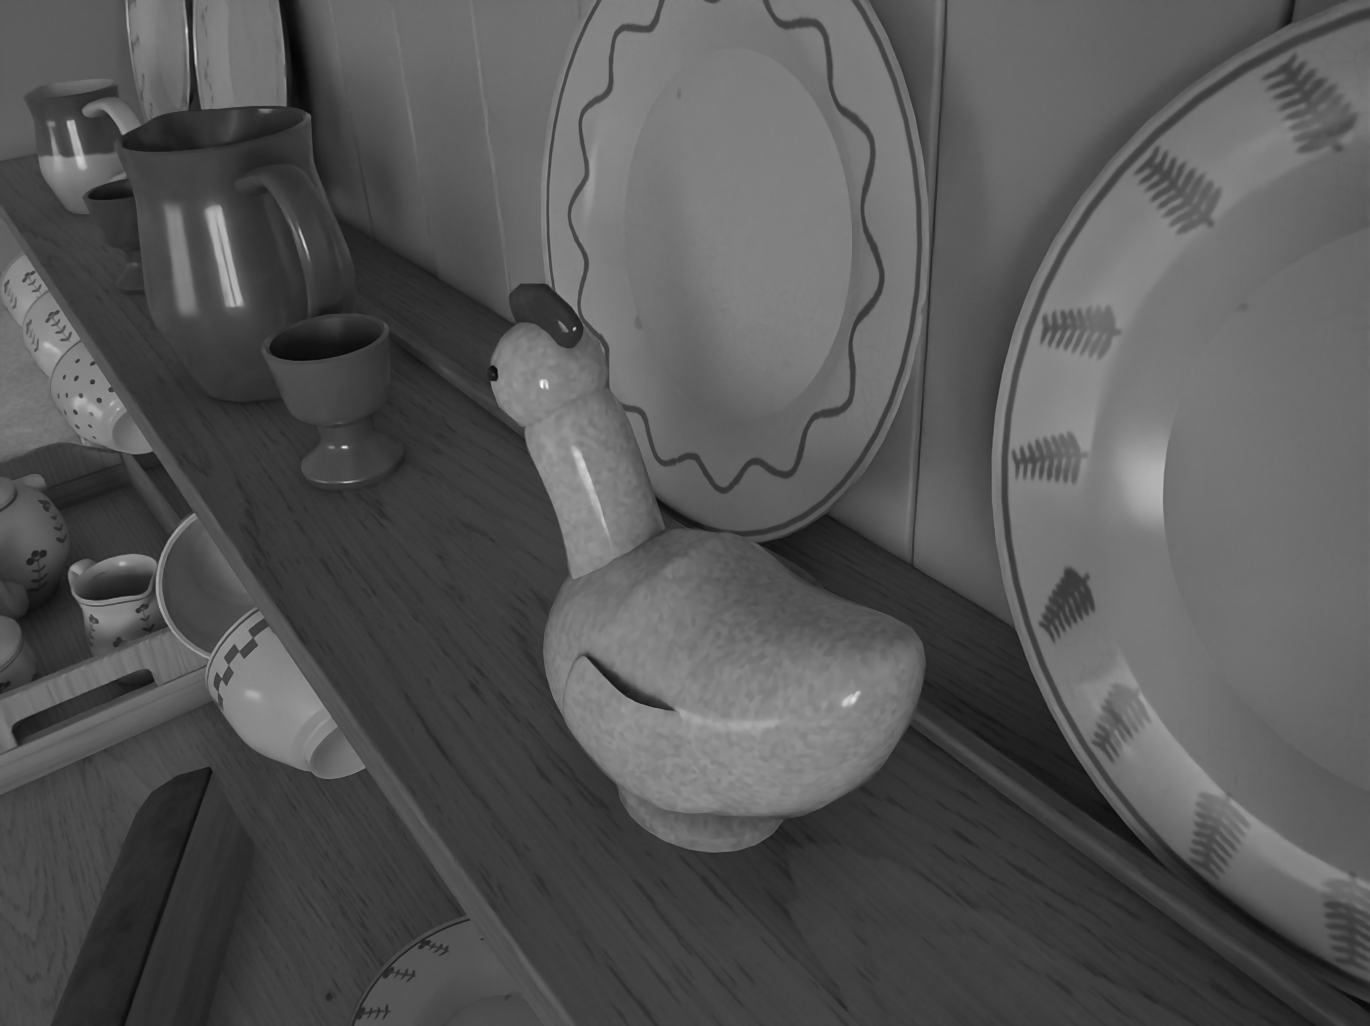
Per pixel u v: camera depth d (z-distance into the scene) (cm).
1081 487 28.1
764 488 38.2
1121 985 25.3
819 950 26.5
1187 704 27.2
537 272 55.8
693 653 25.3
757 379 39.2
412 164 64.1
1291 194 22.9
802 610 25.1
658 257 42.6
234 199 48.1
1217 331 25.5
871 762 24.4
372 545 42.4
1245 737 26.4
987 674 34.6
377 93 64.7
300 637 37.8
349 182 73.9
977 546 36.6
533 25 47.9
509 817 30.6
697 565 26.6
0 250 102.8
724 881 28.4
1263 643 26.0
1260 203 23.3
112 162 81.1
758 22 34.8
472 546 42.0
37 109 78.6
